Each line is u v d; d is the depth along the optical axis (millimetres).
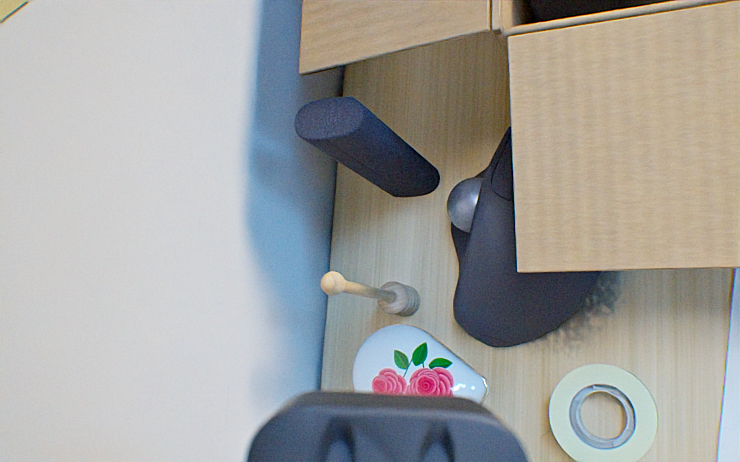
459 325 427
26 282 254
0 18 243
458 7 305
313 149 459
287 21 430
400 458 111
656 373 378
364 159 375
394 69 479
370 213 465
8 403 246
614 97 279
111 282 292
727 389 362
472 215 395
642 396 361
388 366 396
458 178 445
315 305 460
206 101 354
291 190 432
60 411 267
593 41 282
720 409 363
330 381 454
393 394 135
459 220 401
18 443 250
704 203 265
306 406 113
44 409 260
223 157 367
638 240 274
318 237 465
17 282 250
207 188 354
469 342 422
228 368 369
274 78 415
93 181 284
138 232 307
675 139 269
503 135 439
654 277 388
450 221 442
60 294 268
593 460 365
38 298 258
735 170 261
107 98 291
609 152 279
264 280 402
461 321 404
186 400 337
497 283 379
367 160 377
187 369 337
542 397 399
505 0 307
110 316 291
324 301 472
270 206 409
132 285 304
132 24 305
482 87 450
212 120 358
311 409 112
